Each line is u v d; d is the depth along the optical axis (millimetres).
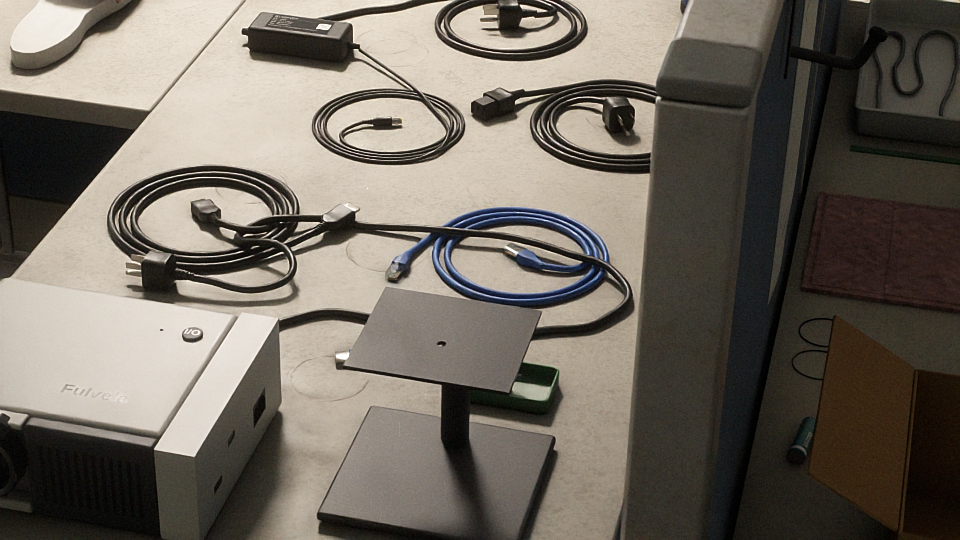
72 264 1714
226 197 1819
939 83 2140
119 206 1801
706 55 1045
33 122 2946
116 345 1461
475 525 1408
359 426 1524
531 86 2027
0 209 3046
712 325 1094
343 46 2057
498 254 1745
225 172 1846
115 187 1830
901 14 2263
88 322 1486
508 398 1540
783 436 1592
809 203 1915
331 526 1421
